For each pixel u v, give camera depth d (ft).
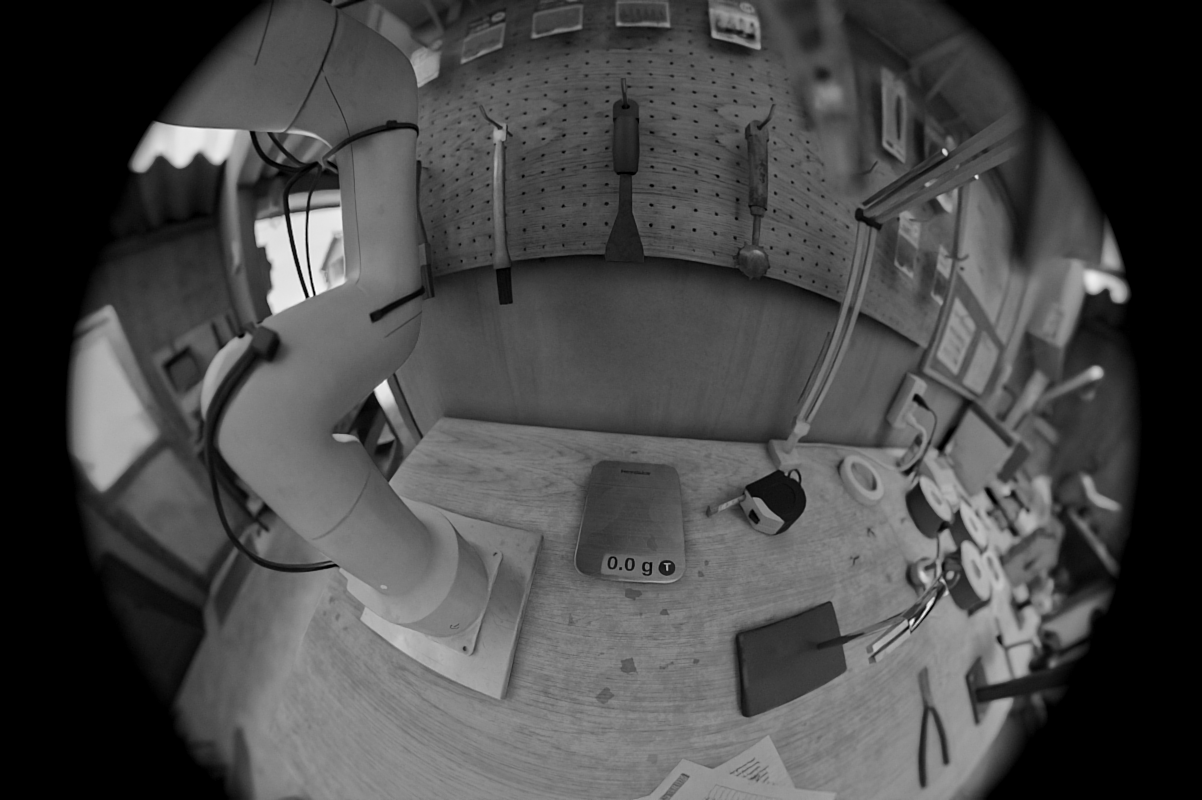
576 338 1.119
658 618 0.631
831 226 0.528
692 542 0.863
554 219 0.740
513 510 0.979
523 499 1.029
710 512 0.937
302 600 1.133
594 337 1.107
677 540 0.819
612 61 0.248
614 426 1.402
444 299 1.036
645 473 1.088
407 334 0.411
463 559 0.547
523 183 0.643
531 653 0.519
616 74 0.298
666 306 0.980
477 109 0.378
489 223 0.747
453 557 0.520
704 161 0.526
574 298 1.006
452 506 0.960
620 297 0.983
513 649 0.504
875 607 0.398
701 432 1.354
